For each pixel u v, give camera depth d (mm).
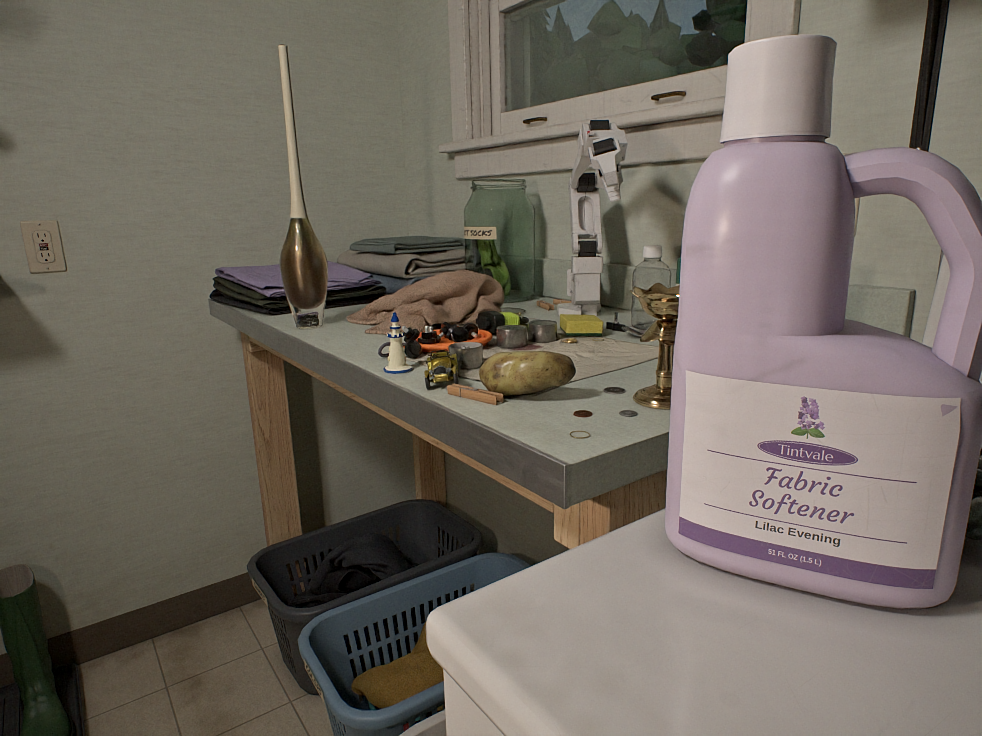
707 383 337
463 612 331
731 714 262
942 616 320
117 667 1611
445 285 1084
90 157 1437
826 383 306
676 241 1133
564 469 513
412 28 1727
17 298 1409
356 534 1783
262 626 1756
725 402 333
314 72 1684
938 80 777
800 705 266
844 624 315
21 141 1361
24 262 1404
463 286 1095
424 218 1841
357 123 1777
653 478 599
